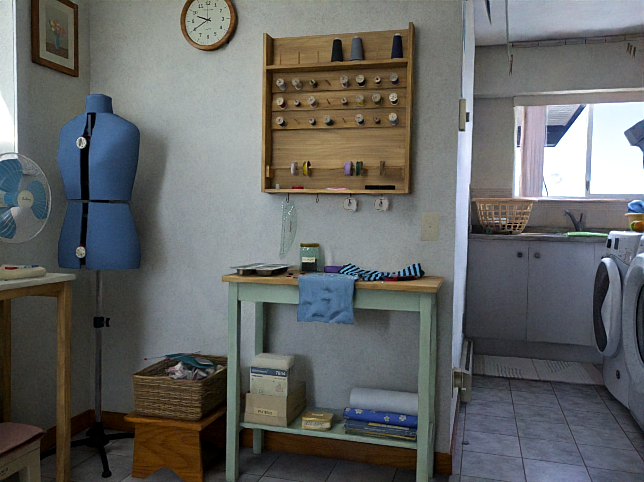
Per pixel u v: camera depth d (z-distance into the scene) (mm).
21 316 2338
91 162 2299
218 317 2566
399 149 2317
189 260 2594
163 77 2595
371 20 2336
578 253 4101
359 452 2402
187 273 2599
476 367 3930
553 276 4150
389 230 2347
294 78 2364
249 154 2498
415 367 2339
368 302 2050
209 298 2574
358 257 2385
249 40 2479
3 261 2243
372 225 2365
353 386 2411
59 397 2125
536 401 3264
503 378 3718
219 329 2566
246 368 2538
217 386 2287
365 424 2134
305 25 2410
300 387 2342
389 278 2097
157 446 2208
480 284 4287
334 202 2404
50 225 2477
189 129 2570
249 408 2240
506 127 4773
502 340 4318
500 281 4249
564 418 2998
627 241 3155
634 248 3061
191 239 2587
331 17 2379
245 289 2175
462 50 2342
